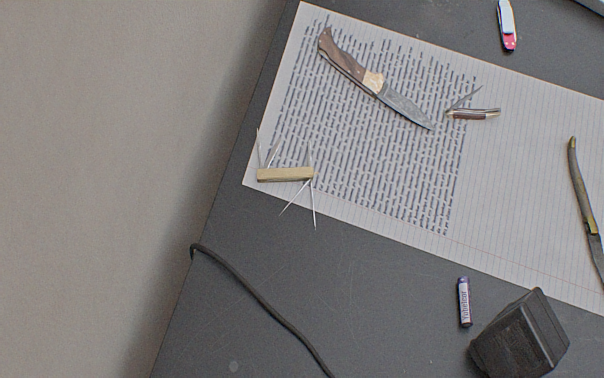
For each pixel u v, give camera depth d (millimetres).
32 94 565
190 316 878
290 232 923
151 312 996
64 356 746
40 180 610
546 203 947
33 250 628
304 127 982
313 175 945
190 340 866
